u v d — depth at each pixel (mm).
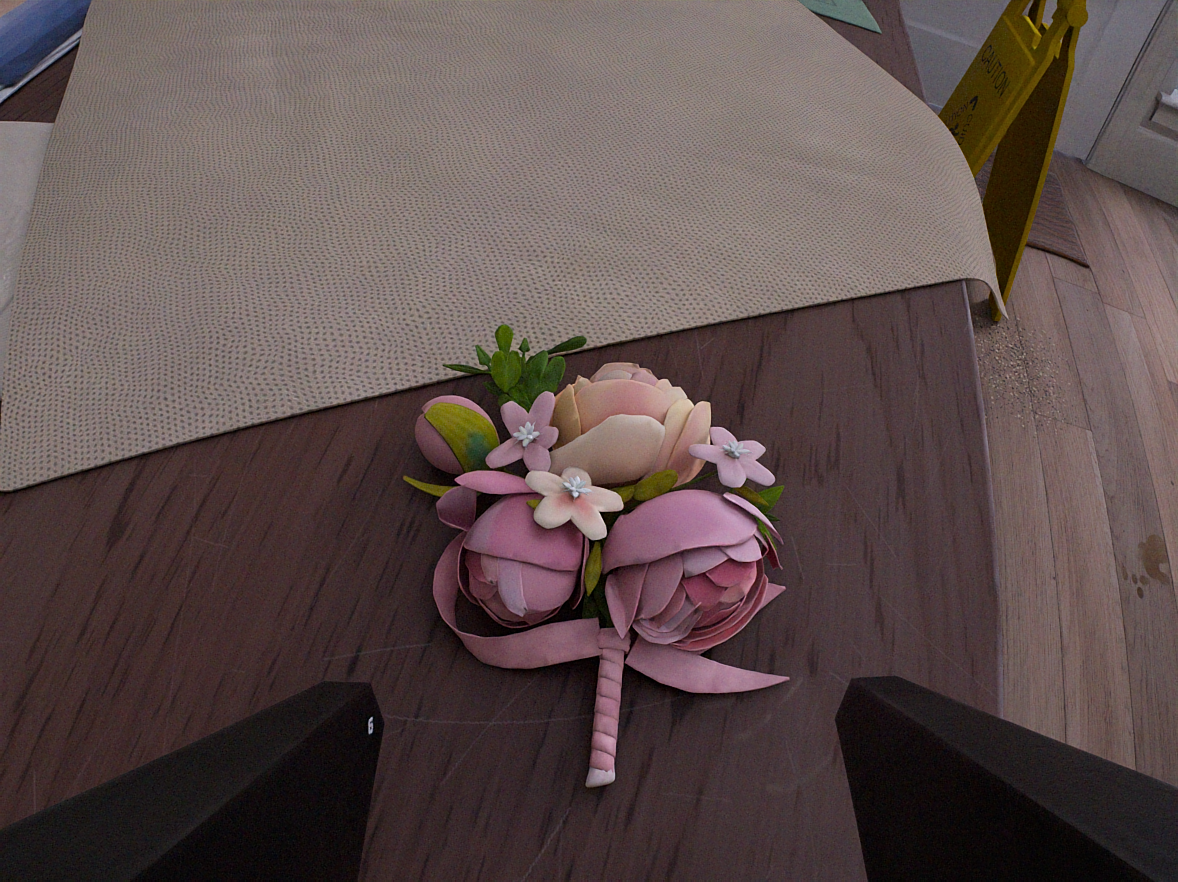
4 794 112
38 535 144
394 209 214
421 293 195
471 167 229
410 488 162
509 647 137
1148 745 892
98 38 279
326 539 152
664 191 231
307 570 148
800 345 198
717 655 146
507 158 233
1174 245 1709
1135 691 943
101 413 163
